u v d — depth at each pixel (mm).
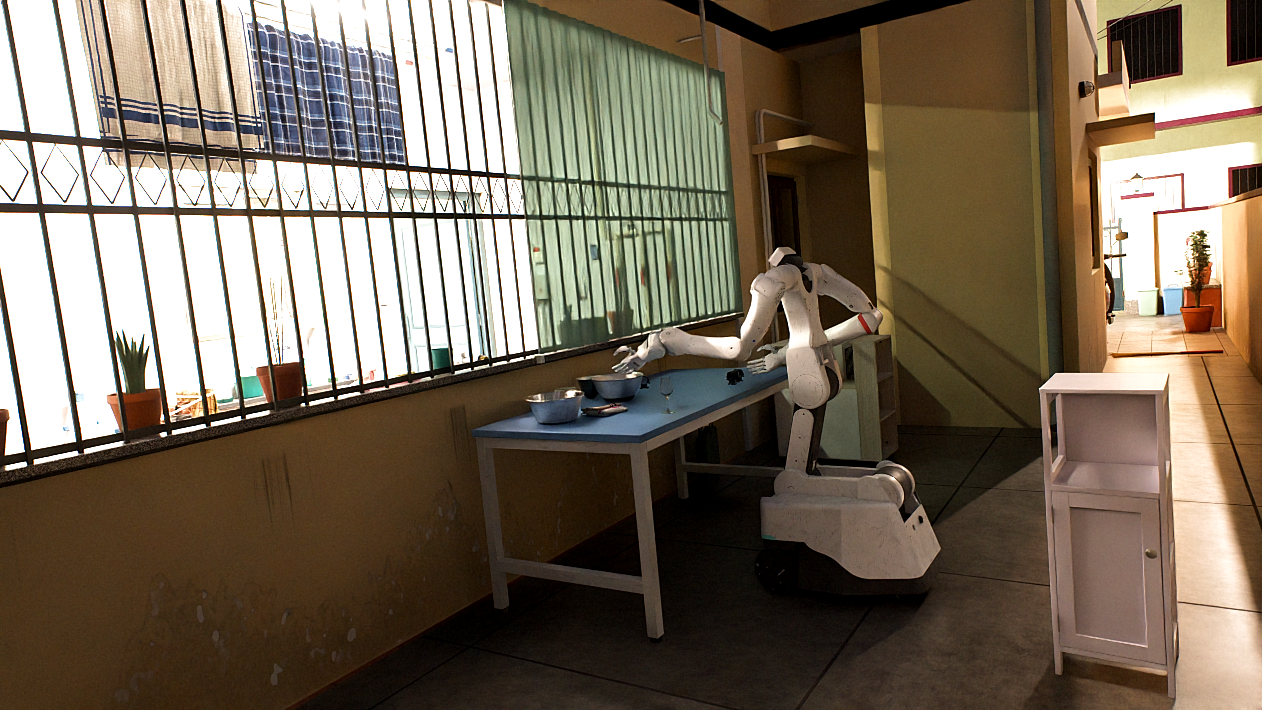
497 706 2561
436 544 3249
